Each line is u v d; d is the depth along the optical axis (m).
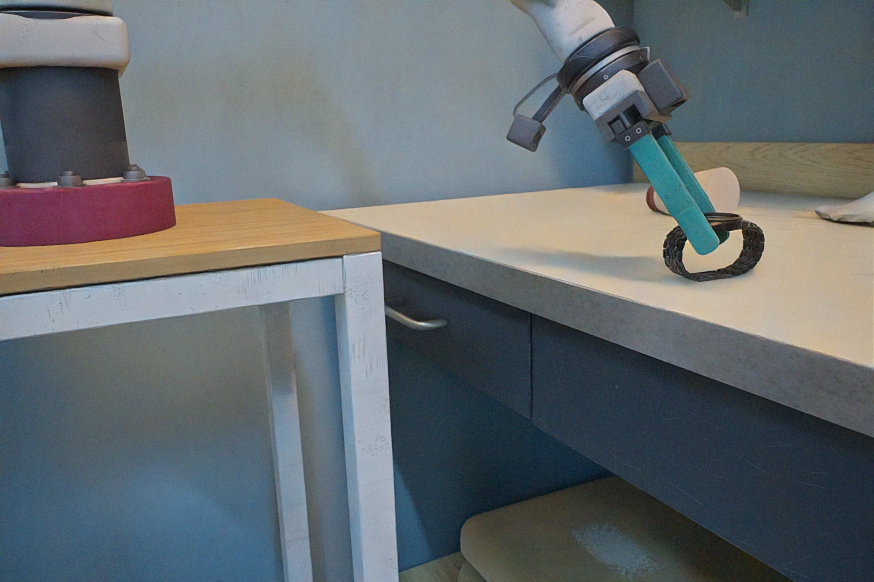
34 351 0.976
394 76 1.150
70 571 1.055
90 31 0.579
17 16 0.557
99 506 1.057
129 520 1.082
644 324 0.488
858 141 1.010
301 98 1.085
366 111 1.138
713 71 1.212
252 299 0.550
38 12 0.561
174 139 1.010
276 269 0.553
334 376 1.200
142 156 0.994
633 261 0.629
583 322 0.547
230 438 1.134
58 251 0.545
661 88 0.528
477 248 0.723
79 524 1.048
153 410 1.068
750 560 1.025
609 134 0.528
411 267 0.812
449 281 0.734
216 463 1.131
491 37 1.220
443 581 1.235
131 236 0.609
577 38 0.544
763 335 0.407
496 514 1.171
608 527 1.118
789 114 1.098
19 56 0.561
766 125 1.136
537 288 0.595
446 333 0.823
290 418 0.954
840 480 0.406
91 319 0.502
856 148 0.996
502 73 1.244
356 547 0.653
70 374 1.004
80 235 0.582
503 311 0.705
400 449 1.291
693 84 1.253
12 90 0.583
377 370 0.607
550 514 1.164
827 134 1.049
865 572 0.400
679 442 0.515
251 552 1.189
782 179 1.105
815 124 1.063
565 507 1.183
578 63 0.537
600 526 1.123
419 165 1.201
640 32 1.346
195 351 1.081
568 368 0.622
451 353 0.818
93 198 0.583
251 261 0.542
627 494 1.221
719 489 0.488
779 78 1.105
